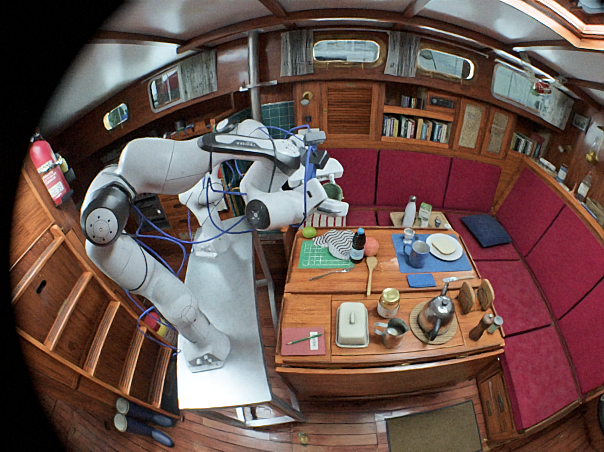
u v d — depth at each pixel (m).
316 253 1.067
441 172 1.709
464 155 1.665
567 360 0.949
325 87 1.257
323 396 0.989
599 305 0.819
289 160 0.464
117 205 0.211
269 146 0.432
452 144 1.600
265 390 0.643
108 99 0.689
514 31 0.487
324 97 1.312
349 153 1.592
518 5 0.255
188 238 1.897
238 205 1.478
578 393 0.790
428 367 0.744
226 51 0.838
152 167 0.258
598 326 0.791
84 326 0.546
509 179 1.808
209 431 0.959
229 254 1.058
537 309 1.221
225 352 0.699
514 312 1.211
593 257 0.912
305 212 0.552
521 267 1.495
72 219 0.482
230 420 0.826
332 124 1.473
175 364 1.201
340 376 0.743
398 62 1.008
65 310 0.382
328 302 0.891
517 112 1.228
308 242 1.115
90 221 0.169
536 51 0.585
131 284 0.327
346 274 0.993
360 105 1.379
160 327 1.152
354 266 0.999
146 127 1.385
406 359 0.726
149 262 0.378
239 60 0.916
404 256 1.080
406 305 0.898
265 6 0.445
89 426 0.540
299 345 0.749
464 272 1.031
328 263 1.028
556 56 0.515
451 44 0.892
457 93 1.282
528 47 0.545
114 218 0.210
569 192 1.209
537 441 0.919
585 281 0.959
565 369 0.902
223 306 0.851
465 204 1.901
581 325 0.923
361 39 0.919
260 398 0.620
